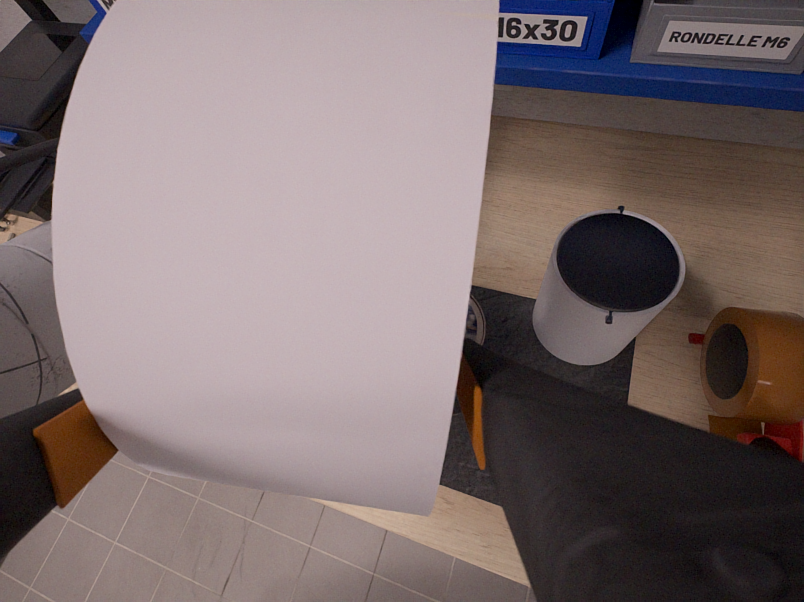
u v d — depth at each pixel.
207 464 0.096
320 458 0.087
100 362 0.080
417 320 0.071
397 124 0.070
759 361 0.378
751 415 0.398
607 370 0.512
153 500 1.433
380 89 0.072
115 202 0.073
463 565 1.217
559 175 0.642
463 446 0.502
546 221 0.613
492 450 0.071
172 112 0.073
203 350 0.077
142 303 0.075
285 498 1.369
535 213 0.621
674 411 0.484
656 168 0.621
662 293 0.383
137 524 1.408
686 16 0.311
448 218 0.068
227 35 0.077
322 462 0.087
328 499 0.109
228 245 0.072
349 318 0.072
